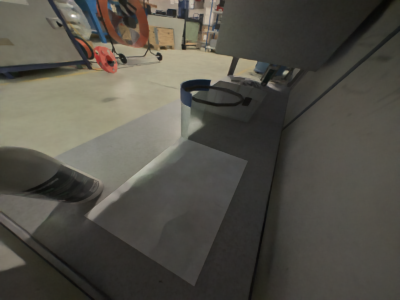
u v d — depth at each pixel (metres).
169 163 0.409
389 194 0.170
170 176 0.375
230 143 0.515
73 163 0.373
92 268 0.224
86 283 0.210
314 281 0.186
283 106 0.860
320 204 0.251
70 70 1.458
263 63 2.221
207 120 0.627
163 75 1.685
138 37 1.997
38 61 1.187
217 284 0.225
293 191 0.345
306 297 0.183
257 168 0.433
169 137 0.503
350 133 0.290
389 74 0.293
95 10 2.624
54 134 0.696
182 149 0.462
